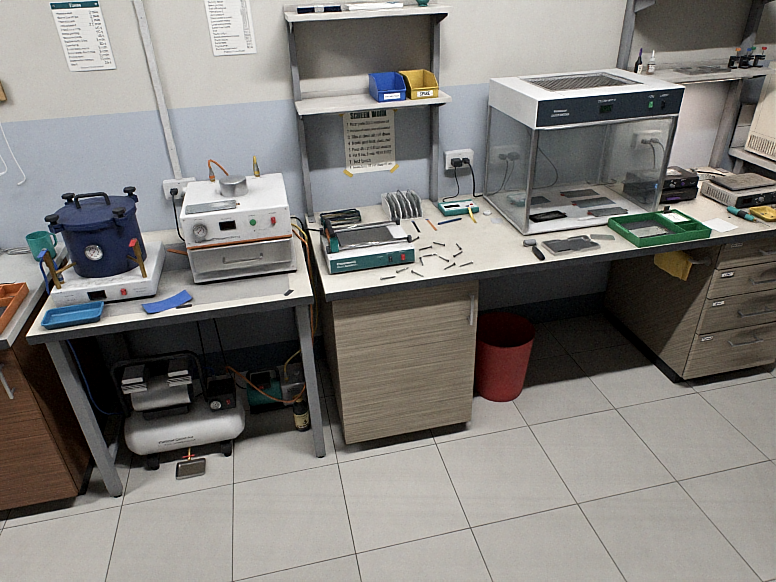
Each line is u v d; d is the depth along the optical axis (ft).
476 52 7.262
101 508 6.735
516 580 5.775
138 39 6.360
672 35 7.734
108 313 5.702
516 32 7.249
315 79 6.990
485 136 7.859
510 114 6.781
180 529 6.442
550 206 7.580
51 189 6.943
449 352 6.791
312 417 6.906
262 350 8.798
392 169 7.791
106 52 6.344
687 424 7.583
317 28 6.710
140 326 5.604
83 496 6.899
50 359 6.409
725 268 7.115
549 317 9.774
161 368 8.555
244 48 6.633
